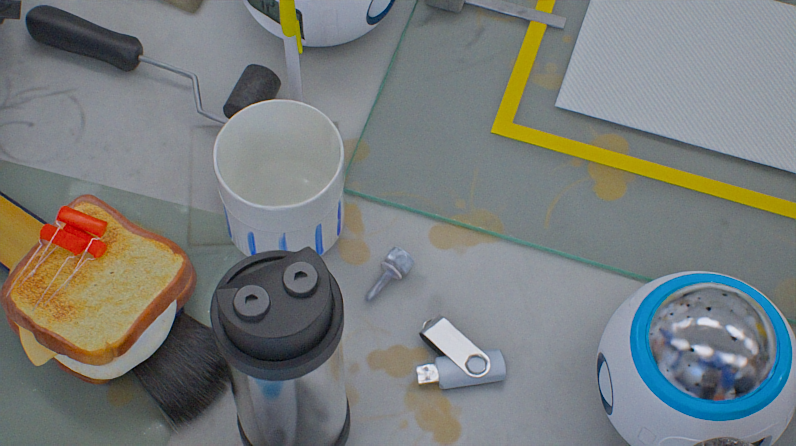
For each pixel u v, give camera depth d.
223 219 0.954
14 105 0.996
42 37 1.004
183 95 1.001
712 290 0.807
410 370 0.904
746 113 0.991
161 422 0.885
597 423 0.888
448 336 0.902
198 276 0.934
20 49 1.018
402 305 0.925
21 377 0.899
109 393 0.894
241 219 0.881
